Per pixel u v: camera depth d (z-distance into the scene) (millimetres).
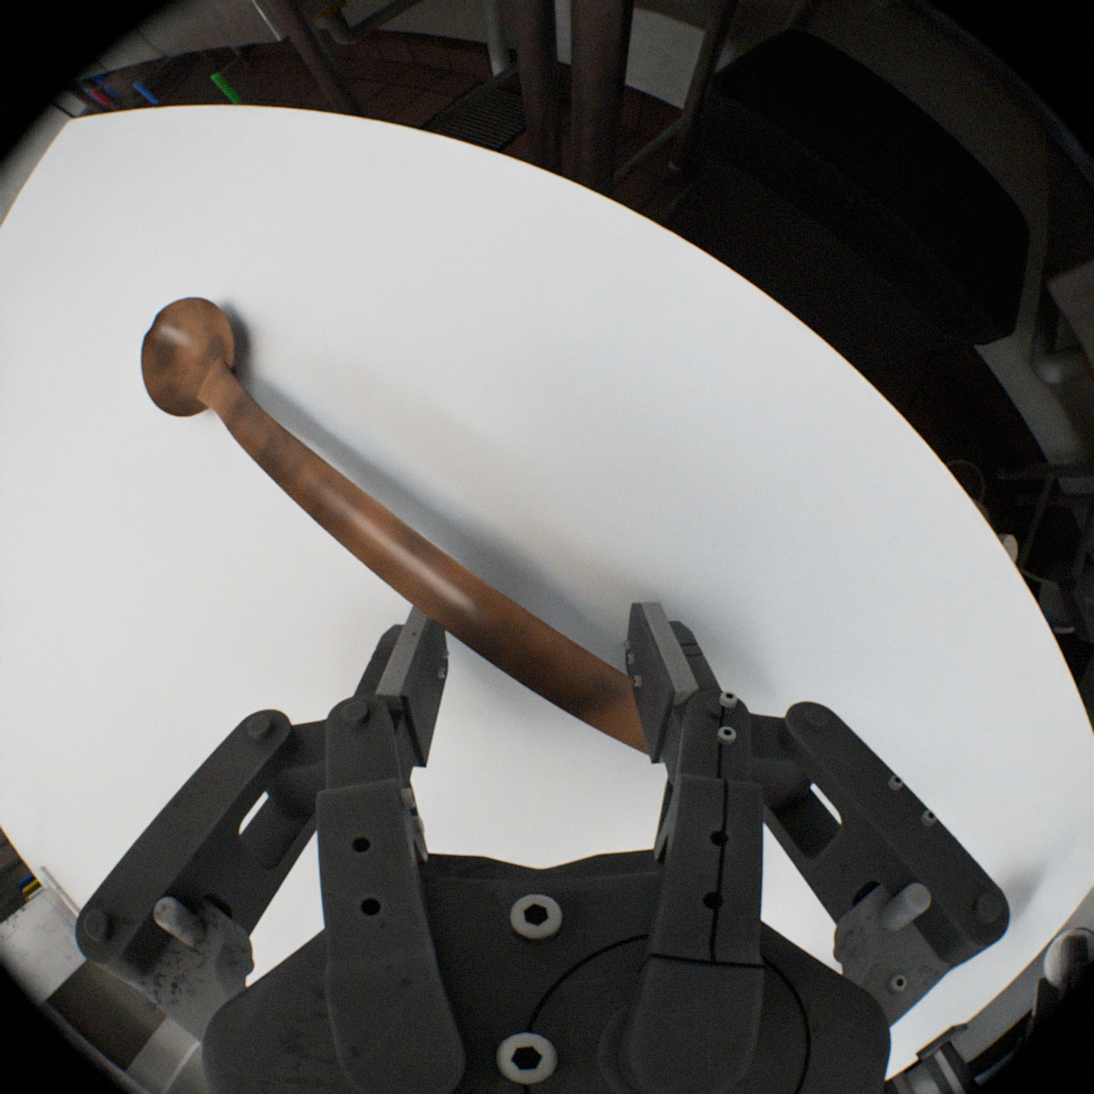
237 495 129
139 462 130
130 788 150
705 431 121
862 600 124
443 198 116
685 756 65
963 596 121
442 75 753
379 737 69
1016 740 126
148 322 124
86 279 122
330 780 59
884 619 124
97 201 116
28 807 172
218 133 112
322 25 569
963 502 118
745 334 117
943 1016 157
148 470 130
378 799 52
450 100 767
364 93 764
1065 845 132
